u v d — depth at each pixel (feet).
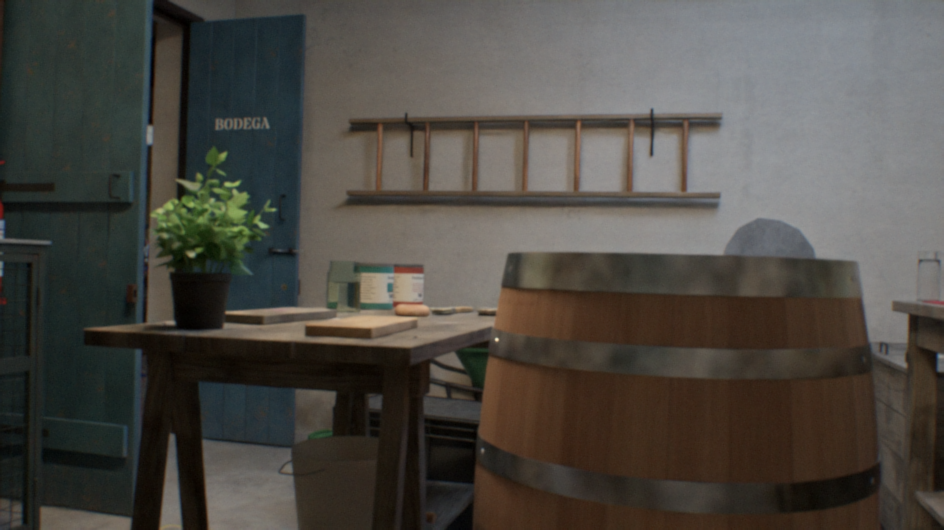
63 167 10.058
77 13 10.025
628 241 13.763
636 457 3.795
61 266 10.053
